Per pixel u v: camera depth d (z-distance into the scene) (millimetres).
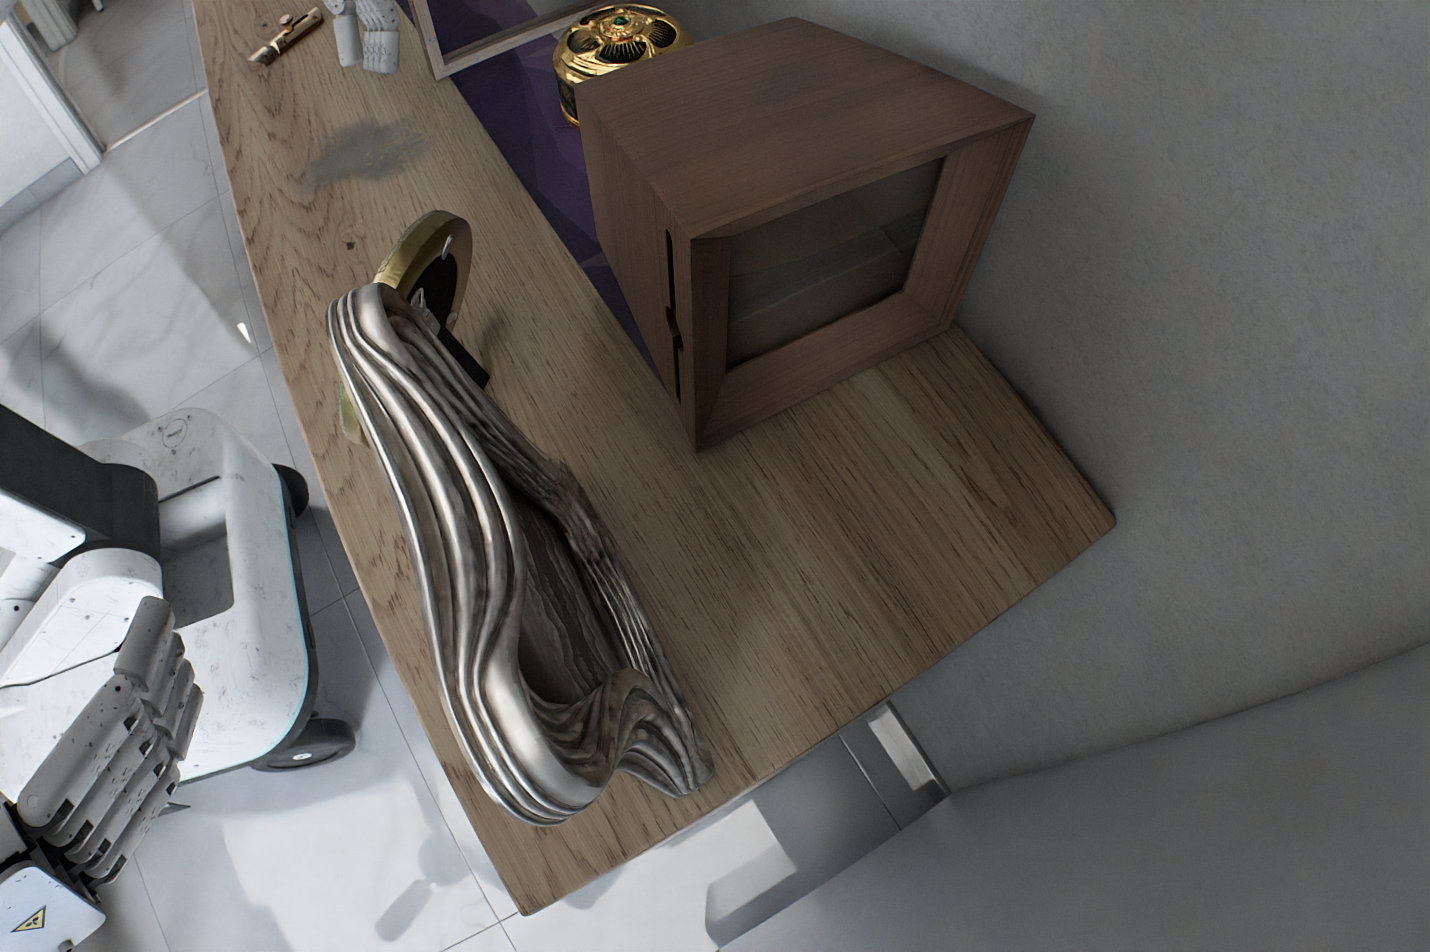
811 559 462
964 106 362
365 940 1061
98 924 196
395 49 442
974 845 632
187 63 1997
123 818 204
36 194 1727
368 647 1259
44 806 160
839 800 1168
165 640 216
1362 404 278
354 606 1288
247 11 732
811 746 420
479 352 521
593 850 395
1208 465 392
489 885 1108
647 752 318
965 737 943
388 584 454
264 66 673
